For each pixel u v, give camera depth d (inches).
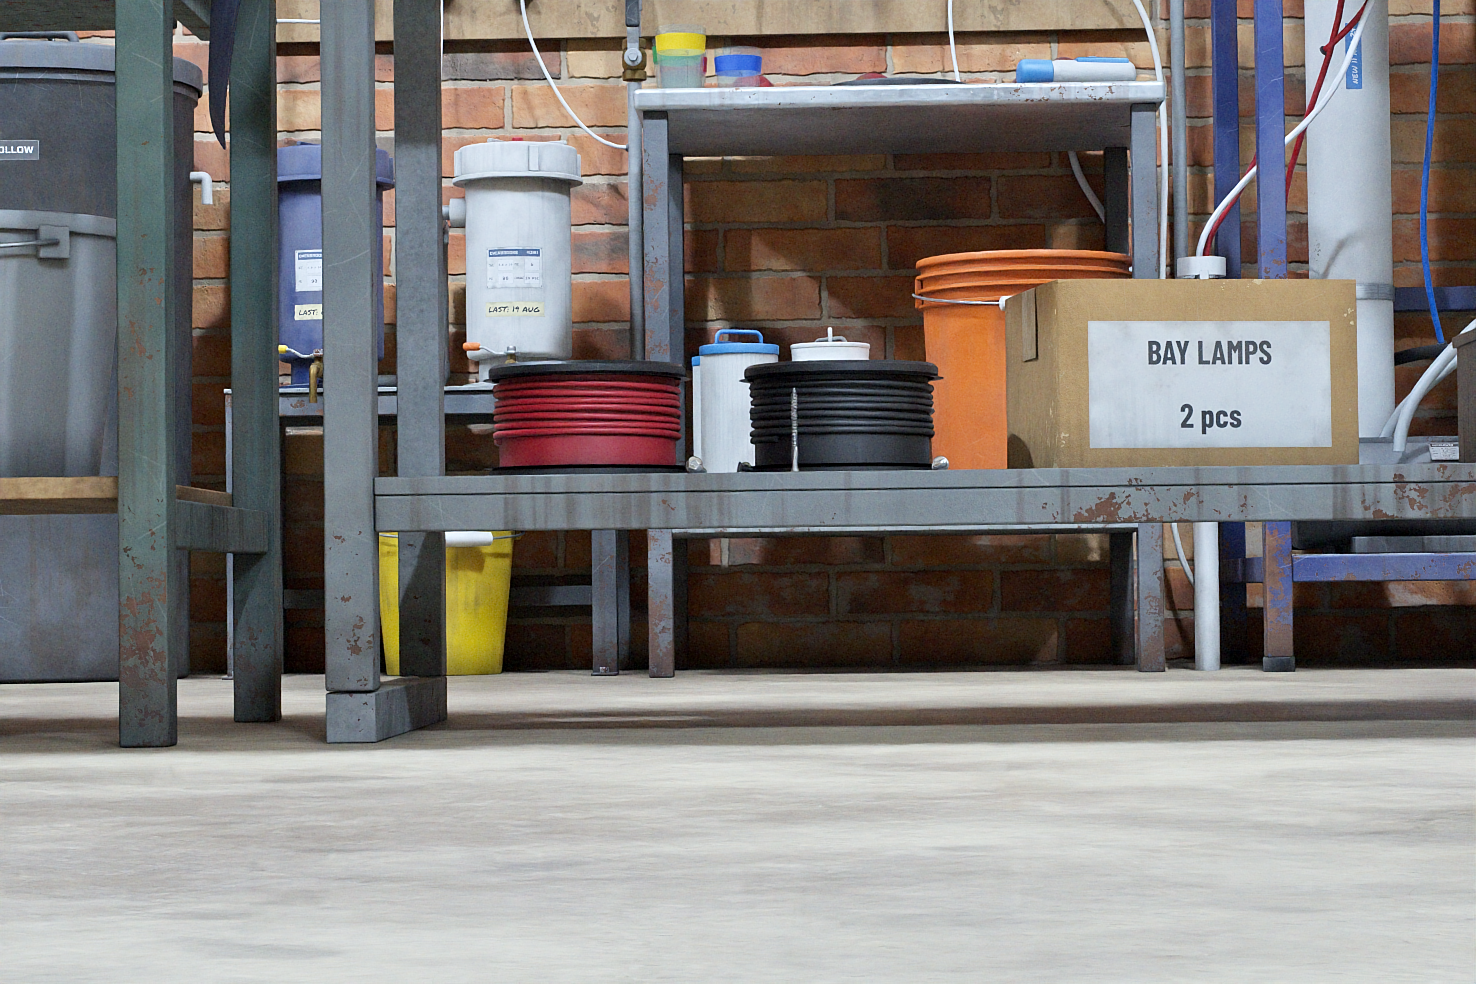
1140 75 204.67
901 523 106.34
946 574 204.11
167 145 106.27
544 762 93.17
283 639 202.14
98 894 53.32
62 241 112.05
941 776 83.92
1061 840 62.28
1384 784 78.41
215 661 205.24
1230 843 61.08
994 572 204.03
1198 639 185.31
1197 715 121.27
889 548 204.25
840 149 201.37
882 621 204.13
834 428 112.37
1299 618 203.41
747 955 43.29
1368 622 203.28
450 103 205.84
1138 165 183.36
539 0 205.08
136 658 105.32
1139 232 183.25
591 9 204.97
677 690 159.36
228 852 61.75
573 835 65.04
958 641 203.96
